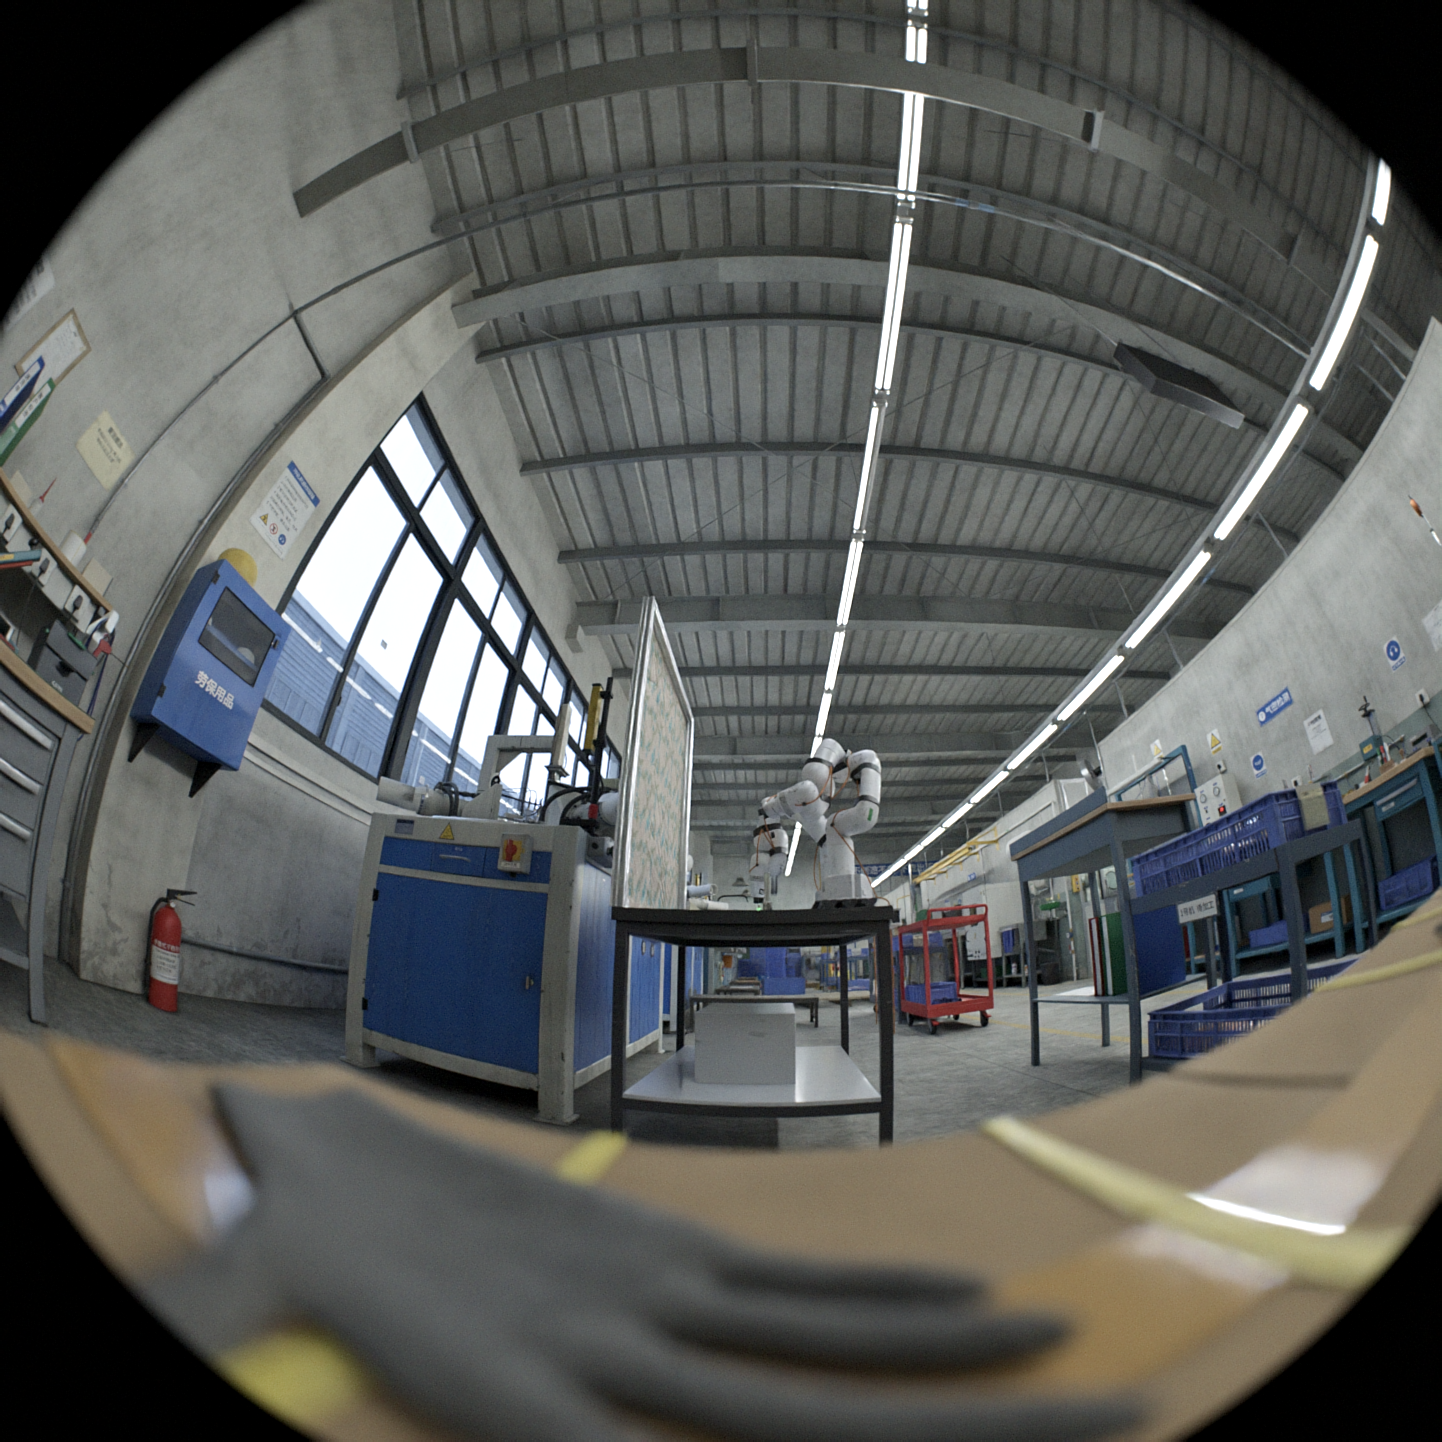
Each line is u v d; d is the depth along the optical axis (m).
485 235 2.456
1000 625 6.140
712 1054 1.205
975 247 2.618
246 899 1.568
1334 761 1.874
